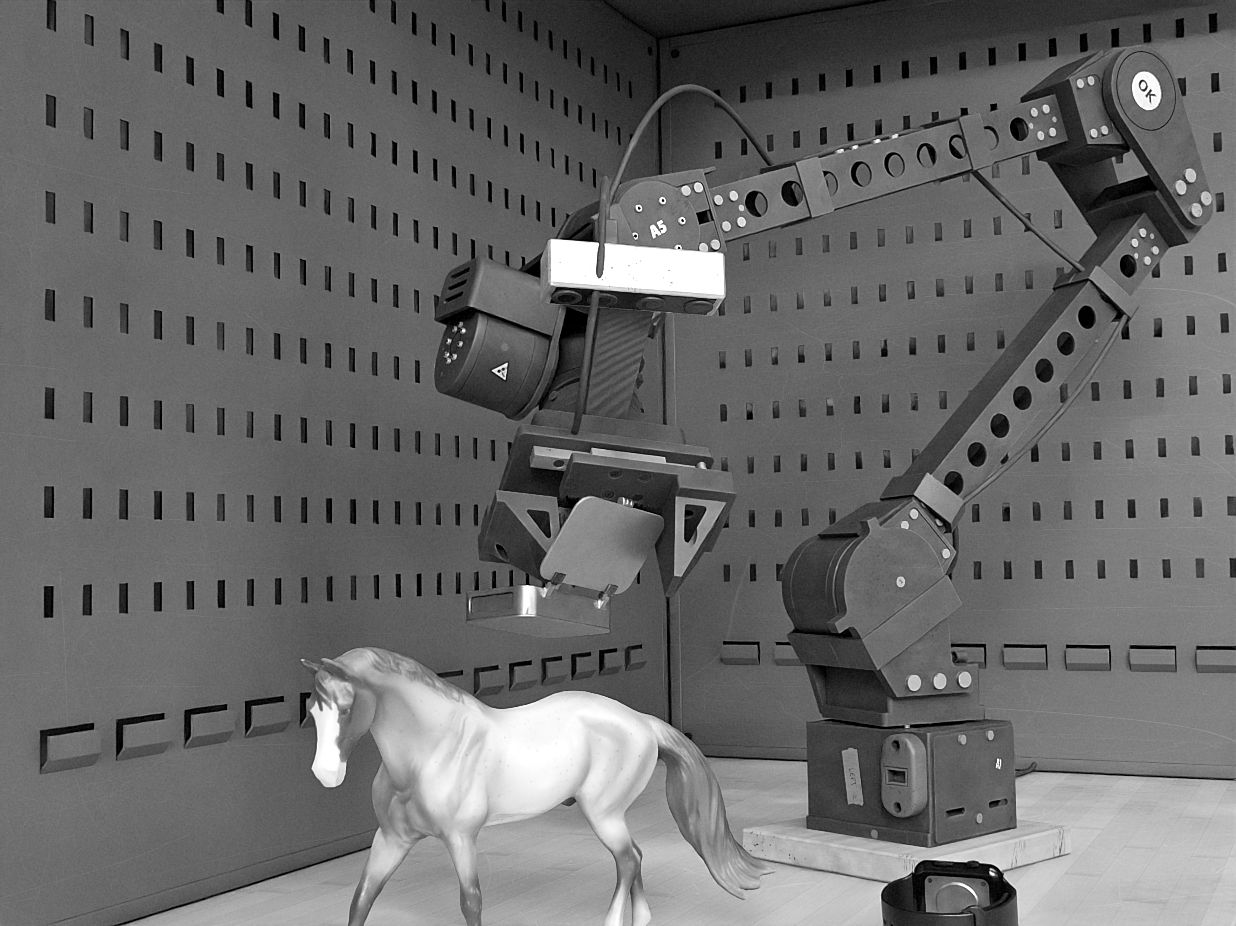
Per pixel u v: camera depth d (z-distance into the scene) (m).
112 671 0.811
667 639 1.549
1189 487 1.269
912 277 1.376
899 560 0.922
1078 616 1.302
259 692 0.919
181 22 0.879
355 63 1.034
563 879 0.910
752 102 1.450
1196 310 1.273
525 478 0.808
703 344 1.460
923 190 1.376
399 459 1.063
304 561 0.963
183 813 0.856
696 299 0.768
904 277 1.380
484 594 0.775
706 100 1.470
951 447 0.981
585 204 1.339
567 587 1.281
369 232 1.041
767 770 1.349
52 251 0.785
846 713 0.955
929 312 1.369
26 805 0.756
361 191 1.034
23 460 0.763
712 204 0.890
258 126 0.938
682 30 1.478
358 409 1.021
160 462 0.850
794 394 1.419
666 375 1.475
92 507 0.803
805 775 1.316
